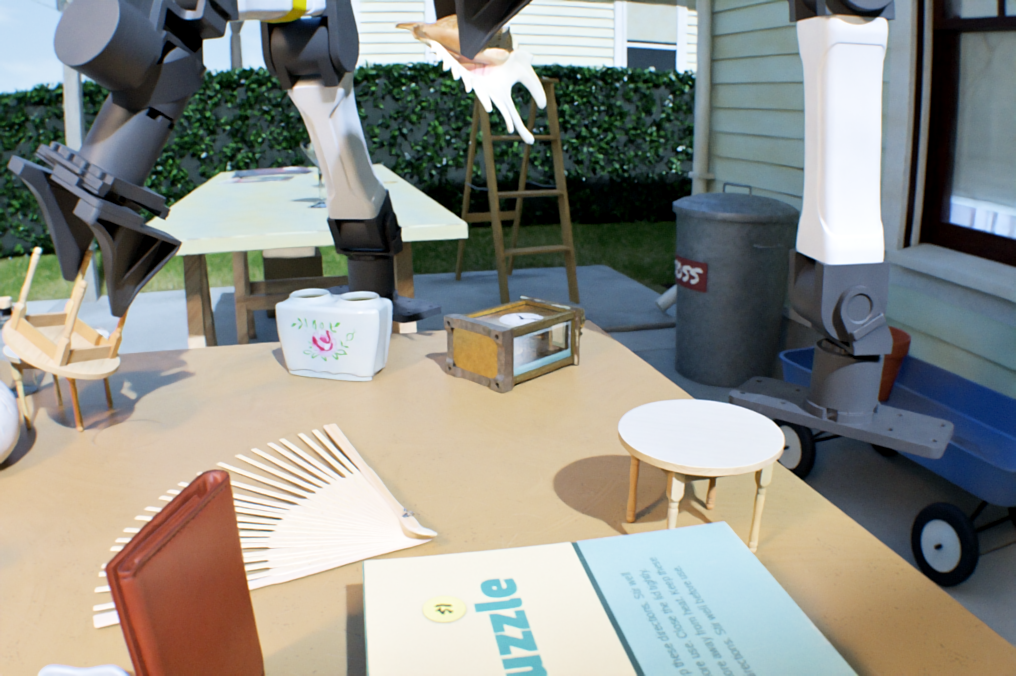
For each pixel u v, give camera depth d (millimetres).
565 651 289
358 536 449
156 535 258
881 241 558
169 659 252
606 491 522
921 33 2126
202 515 280
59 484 508
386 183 2572
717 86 3382
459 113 6137
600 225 6456
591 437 610
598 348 838
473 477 544
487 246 5431
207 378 738
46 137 5314
